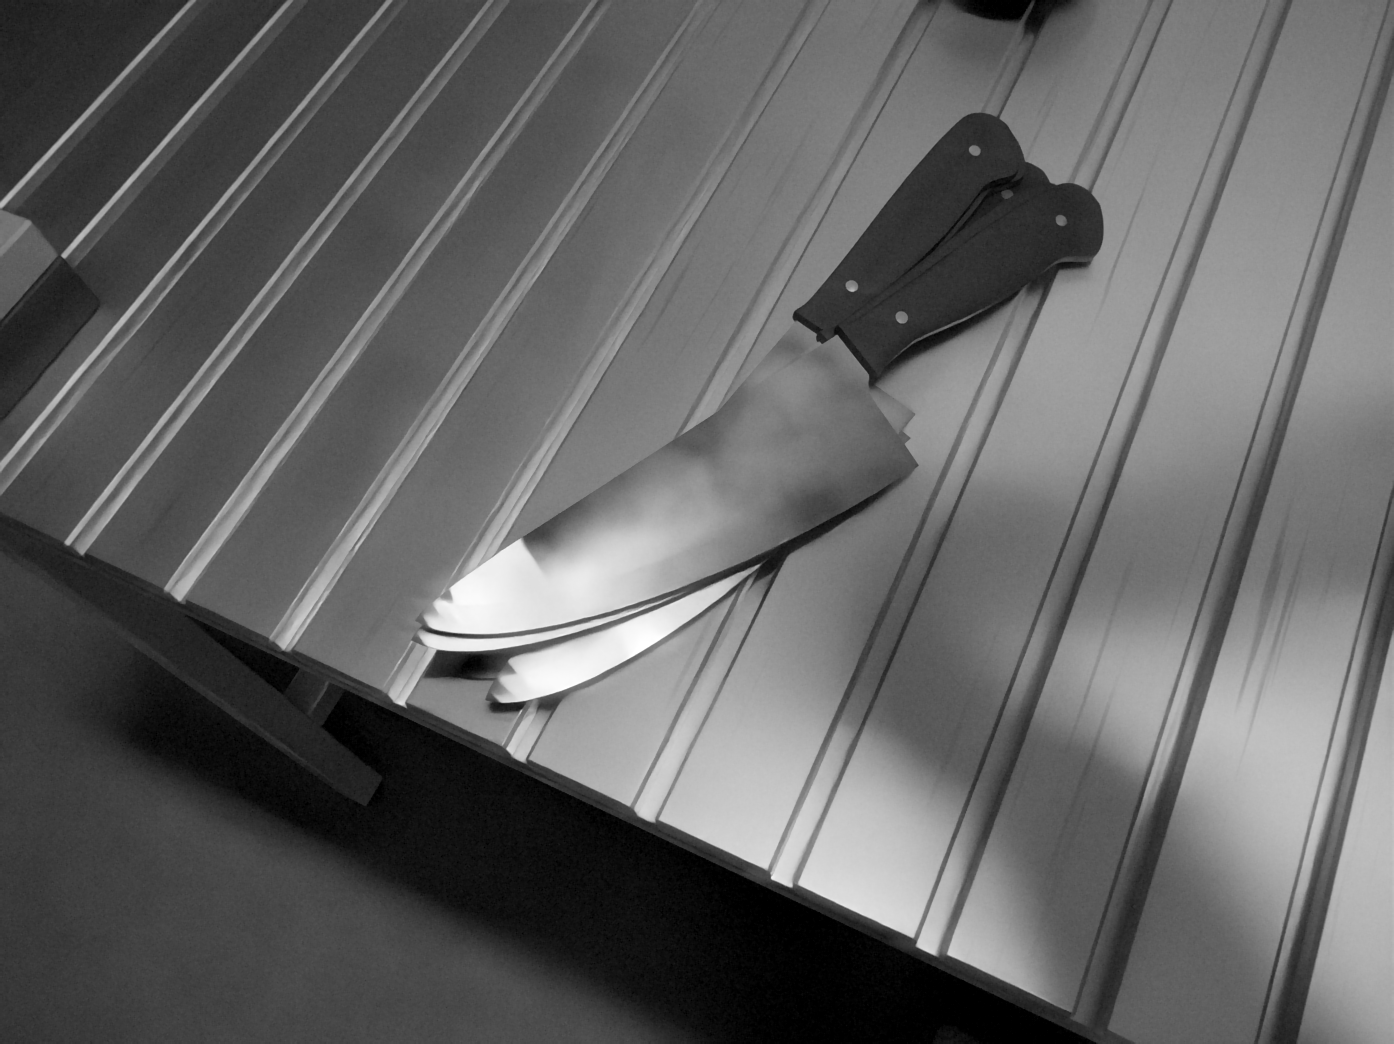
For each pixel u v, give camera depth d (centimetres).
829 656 40.9
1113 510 42.7
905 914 36.7
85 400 48.9
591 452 45.7
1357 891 36.0
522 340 48.5
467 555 44.1
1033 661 41.5
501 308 49.9
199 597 44.1
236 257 51.9
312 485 46.0
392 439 46.7
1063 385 45.3
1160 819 38.2
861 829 38.1
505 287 49.9
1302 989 35.0
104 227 54.3
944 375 46.0
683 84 54.7
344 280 50.8
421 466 46.0
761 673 40.9
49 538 46.0
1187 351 45.6
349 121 55.4
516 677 39.9
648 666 41.3
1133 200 49.3
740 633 42.9
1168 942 35.7
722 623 41.9
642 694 40.9
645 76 55.2
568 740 40.3
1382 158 49.3
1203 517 42.3
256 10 59.7
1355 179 49.4
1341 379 44.5
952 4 55.8
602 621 39.8
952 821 38.0
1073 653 40.3
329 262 51.4
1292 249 47.5
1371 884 36.1
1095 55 53.4
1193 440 43.8
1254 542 41.7
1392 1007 34.4
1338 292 46.3
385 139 54.8
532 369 47.8
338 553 45.0
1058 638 40.7
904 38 55.7
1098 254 48.2
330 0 59.6
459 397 47.4
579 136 53.7
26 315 47.9
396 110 55.5
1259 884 36.3
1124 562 41.7
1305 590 40.7
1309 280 48.2
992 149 48.6
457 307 49.6
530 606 38.8
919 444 44.6
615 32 56.8
